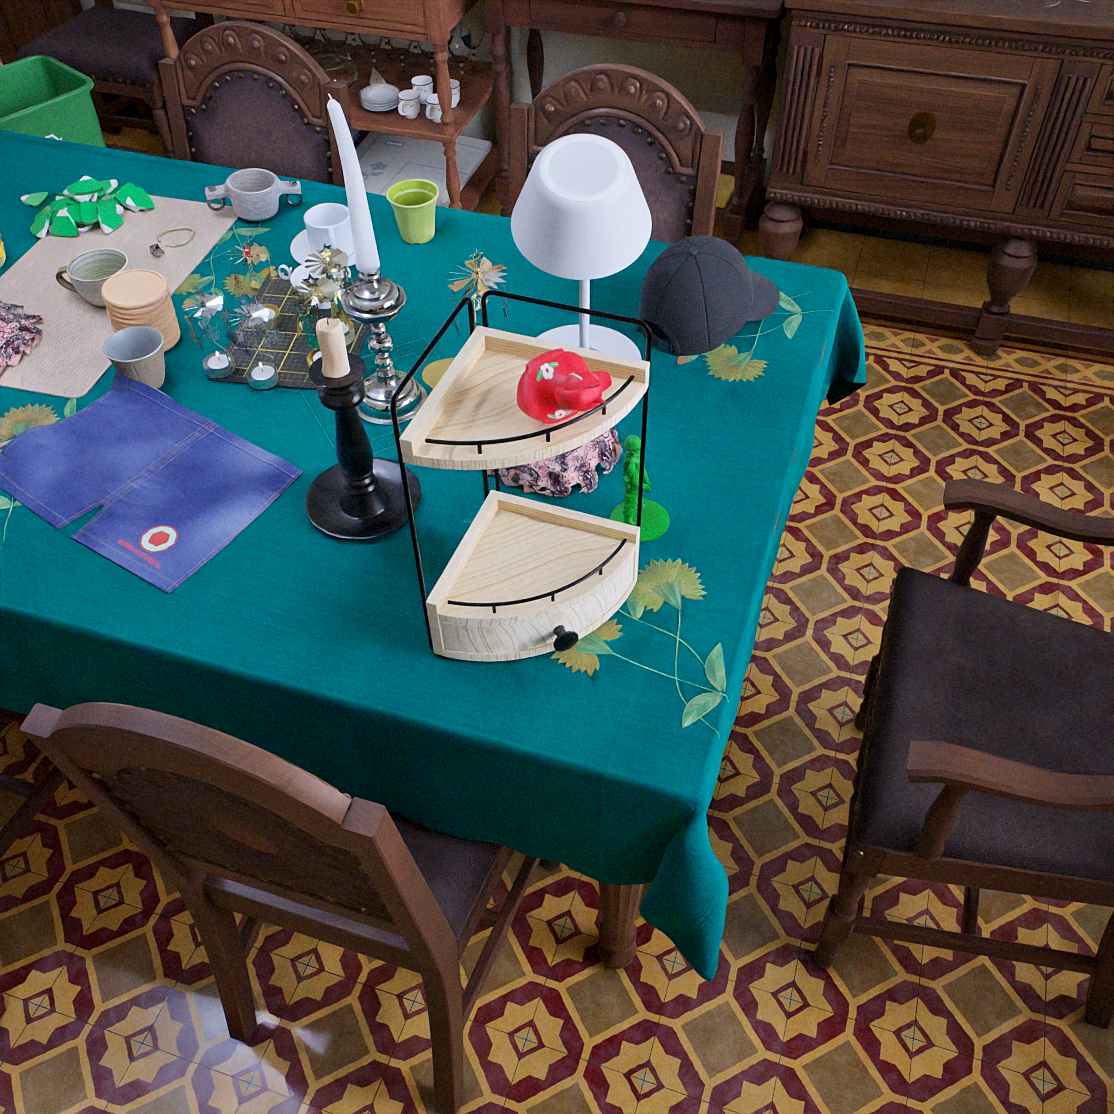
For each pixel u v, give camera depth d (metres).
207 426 1.658
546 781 1.289
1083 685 1.650
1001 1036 1.767
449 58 3.339
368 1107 1.713
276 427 1.662
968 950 1.704
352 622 1.403
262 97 2.129
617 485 1.563
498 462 1.108
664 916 1.357
